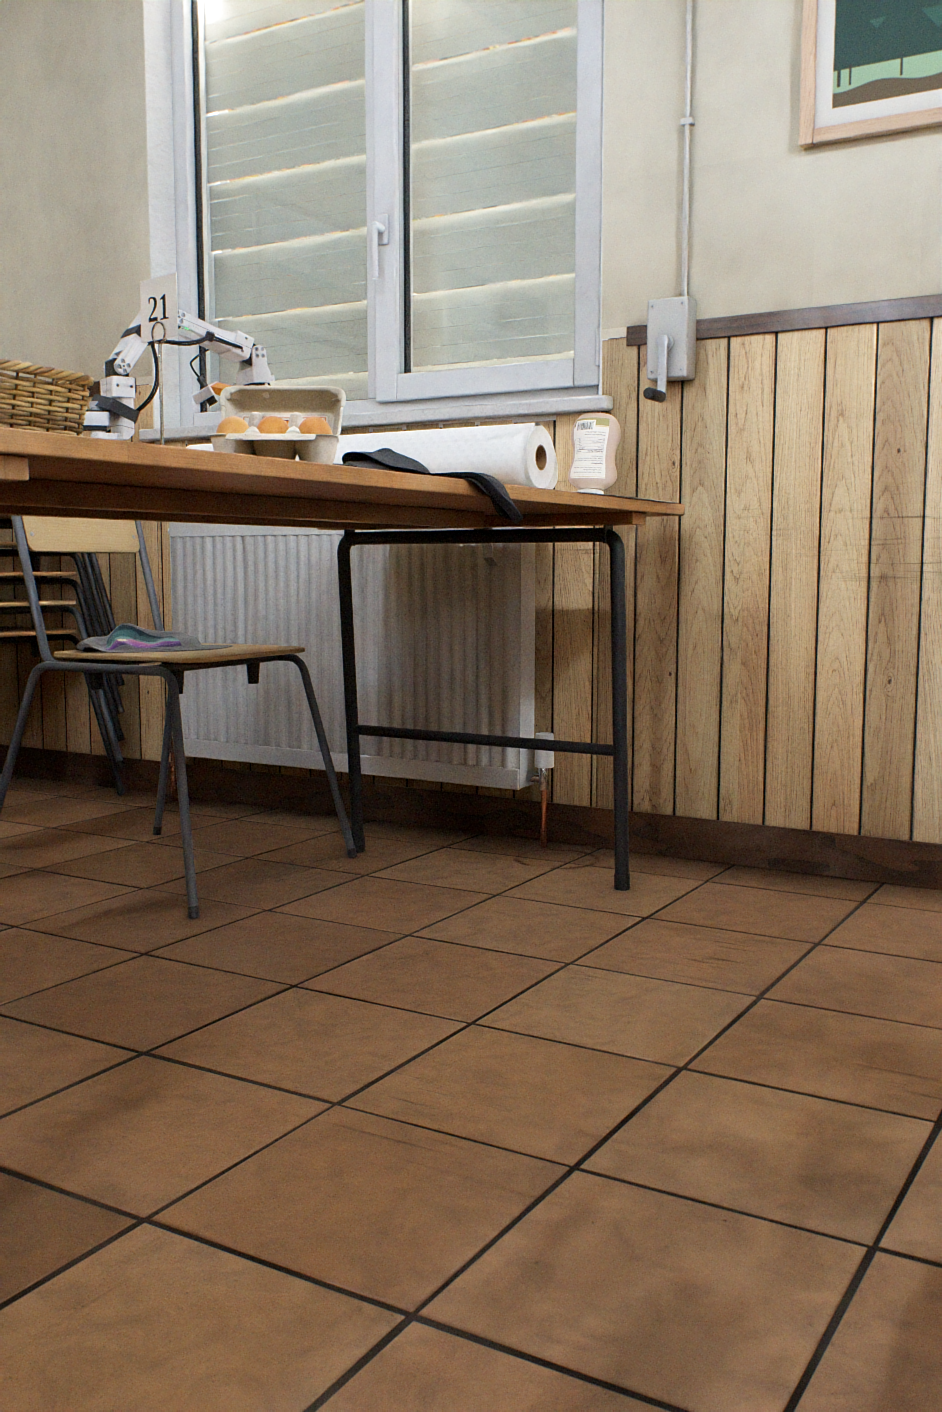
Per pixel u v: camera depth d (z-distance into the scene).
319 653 3.044
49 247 3.502
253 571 3.123
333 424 1.689
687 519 2.640
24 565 2.463
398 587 2.909
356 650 2.982
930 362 2.371
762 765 2.610
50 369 1.248
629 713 2.750
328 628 3.021
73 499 1.485
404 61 3.001
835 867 2.547
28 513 1.724
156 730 3.473
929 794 2.446
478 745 2.836
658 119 2.589
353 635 2.698
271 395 1.685
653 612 2.699
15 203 3.552
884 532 2.441
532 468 1.959
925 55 2.309
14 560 3.697
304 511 1.851
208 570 3.191
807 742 2.557
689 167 2.566
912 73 2.323
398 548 2.899
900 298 2.380
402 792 3.069
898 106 2.341
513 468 1.937
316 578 3.025
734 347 2.555
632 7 2.594
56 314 3.513
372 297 3.094
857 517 2.464
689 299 2.545
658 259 2.617
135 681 3.496
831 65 2.394
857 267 2.419
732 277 2.543
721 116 2.523
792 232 2.474
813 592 2.522
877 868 2.505
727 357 2.566
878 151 2.379
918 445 2.394
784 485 2.530
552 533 2.398
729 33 2.499
